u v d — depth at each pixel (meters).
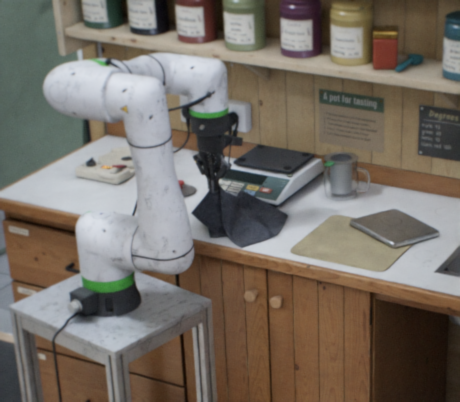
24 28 5.197
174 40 3.628
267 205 3.496
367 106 3.597
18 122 5.286
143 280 3.346
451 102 3.418
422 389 3.708
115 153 3.894
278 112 3.749
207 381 3.332
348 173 3.573
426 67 3.372
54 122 5.486
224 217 3.378
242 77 3.755
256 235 3.369
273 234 3.371
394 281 3.131
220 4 3.681
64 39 3.752
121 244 3.054
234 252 3.303
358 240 3.338
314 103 3.681
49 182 3.736
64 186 3.708
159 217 2.963
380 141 3.627
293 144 3.773
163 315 3.170
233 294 3.400
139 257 3.051
